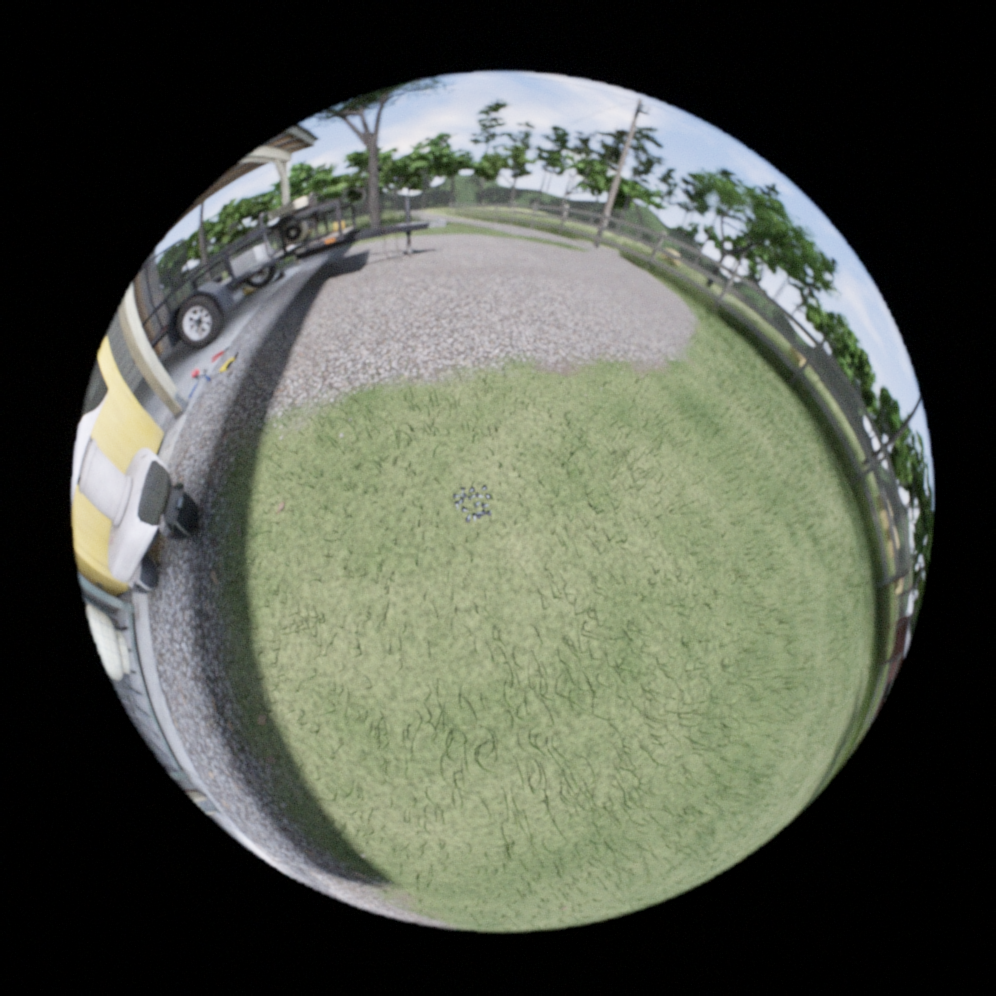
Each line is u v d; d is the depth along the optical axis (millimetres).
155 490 253
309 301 1158
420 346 902
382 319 1006
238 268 928
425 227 1528
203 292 527
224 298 751
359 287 1261
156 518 257
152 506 241
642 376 1038
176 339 619
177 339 632
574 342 1079
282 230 669
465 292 1265
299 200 547
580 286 1700
